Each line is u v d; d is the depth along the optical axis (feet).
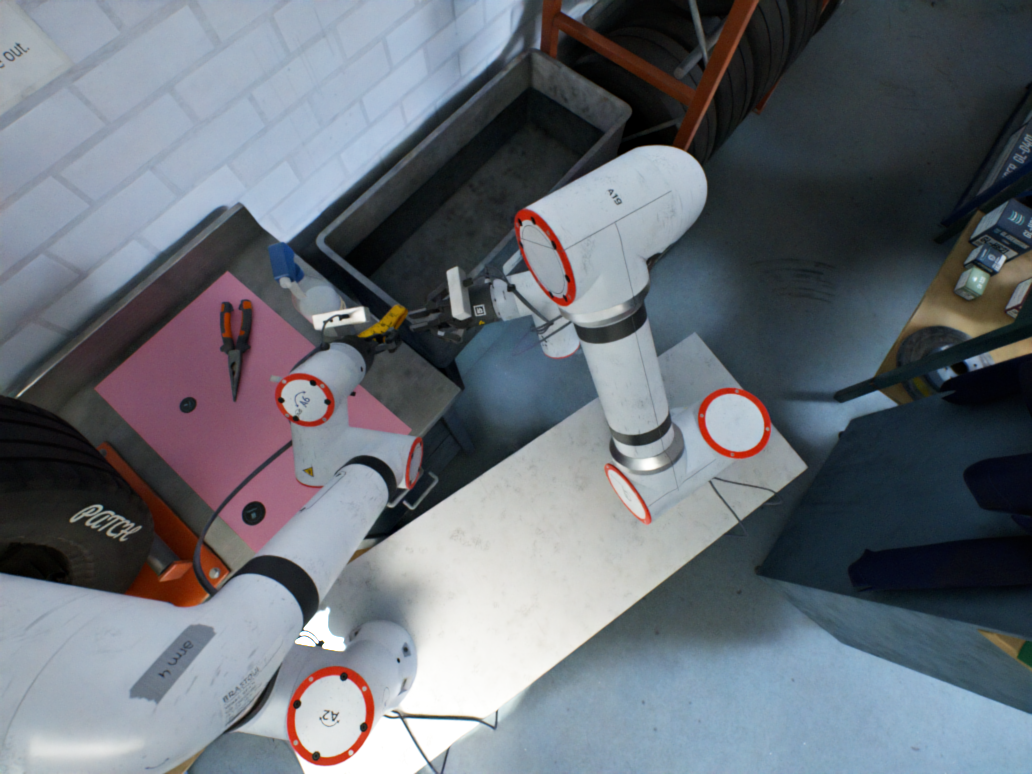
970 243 6.090
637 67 4.357
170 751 0.897
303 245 4.173
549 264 1.597
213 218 3.303
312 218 4.053
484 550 2.789
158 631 0.956
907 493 4.078
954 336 5.587
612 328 1.727
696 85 4.936
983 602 2.837
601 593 2.727
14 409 1.973
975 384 3.833
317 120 3.473
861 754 5.020
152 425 3.077
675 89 4.278
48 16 2.033
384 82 3.740
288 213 3.809
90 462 2.055
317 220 4.116
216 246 3.283
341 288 5.043
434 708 2.546
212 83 2.736
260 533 2.887
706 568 5.562
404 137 4.326
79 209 2.600
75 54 2.182
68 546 2.095
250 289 3.381
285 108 3.208
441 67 4.140
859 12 8.348
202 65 2.639
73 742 0.813
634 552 2.795
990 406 3.922
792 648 5.318
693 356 3.169
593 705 5.132
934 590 3.189
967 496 3.492
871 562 3.515
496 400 6.141
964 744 5.055
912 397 5.446
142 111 2.548
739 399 2.360
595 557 2.785
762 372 6.299
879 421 5.275
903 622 3.497
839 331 6.491
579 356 6.336
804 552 4.803
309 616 1.264
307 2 2.872
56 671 0.846
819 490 5.378
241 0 2.585
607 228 1.481
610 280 1.573
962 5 8.443
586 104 4.692
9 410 1.921
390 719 2.528
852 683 5.220
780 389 6.231
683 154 1.592
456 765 4.953
